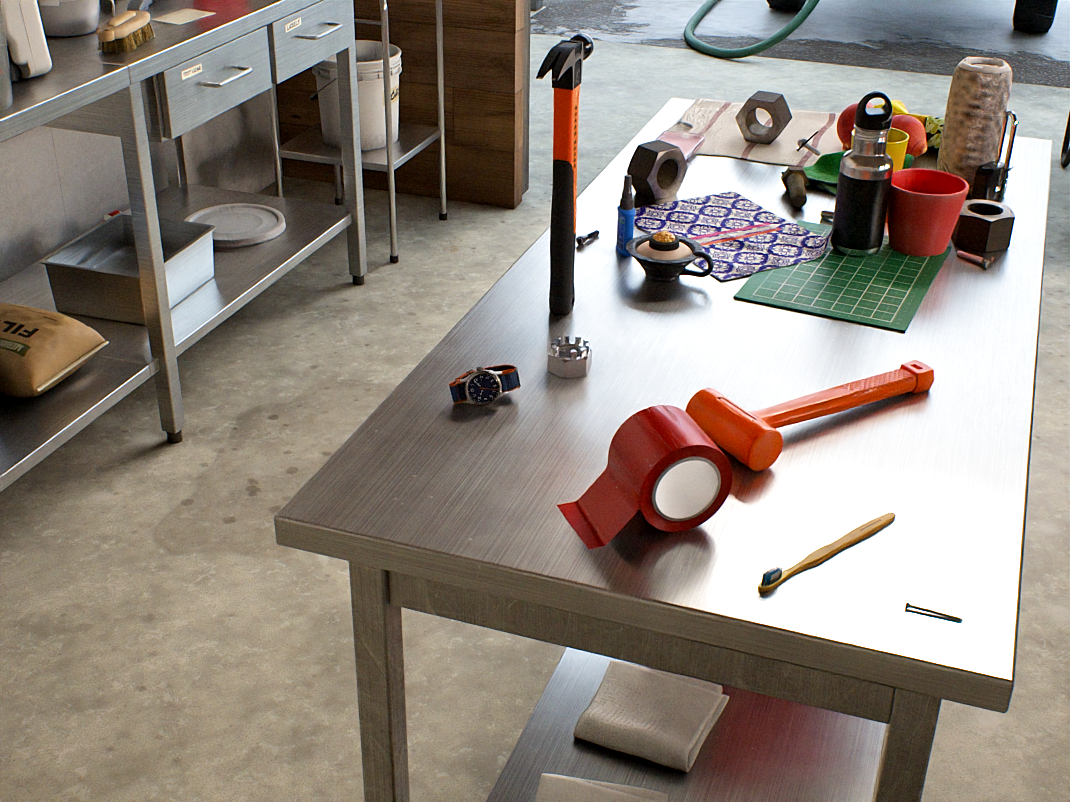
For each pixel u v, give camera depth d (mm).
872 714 1225
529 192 4521
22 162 3375
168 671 2384
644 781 1864
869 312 1695
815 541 1260
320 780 2158
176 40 2761
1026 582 2644
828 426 1449
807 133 2335
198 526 2778
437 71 4062
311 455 3029
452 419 1452
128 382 2865
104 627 2489
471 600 1329
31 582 2606
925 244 1840
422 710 2304
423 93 4305
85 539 2733
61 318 2848
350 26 3439
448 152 4369
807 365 1573
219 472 2961
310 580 2622
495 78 4194
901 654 1119
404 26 4219
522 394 1503
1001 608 1175
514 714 2298
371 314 3675
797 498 1324
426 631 2490
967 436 1434
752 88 5639
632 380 1535
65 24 2748
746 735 1946
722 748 1922
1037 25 6427
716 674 1266
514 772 1876
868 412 1477
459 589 1327
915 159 2224
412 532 1265
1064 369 3440
